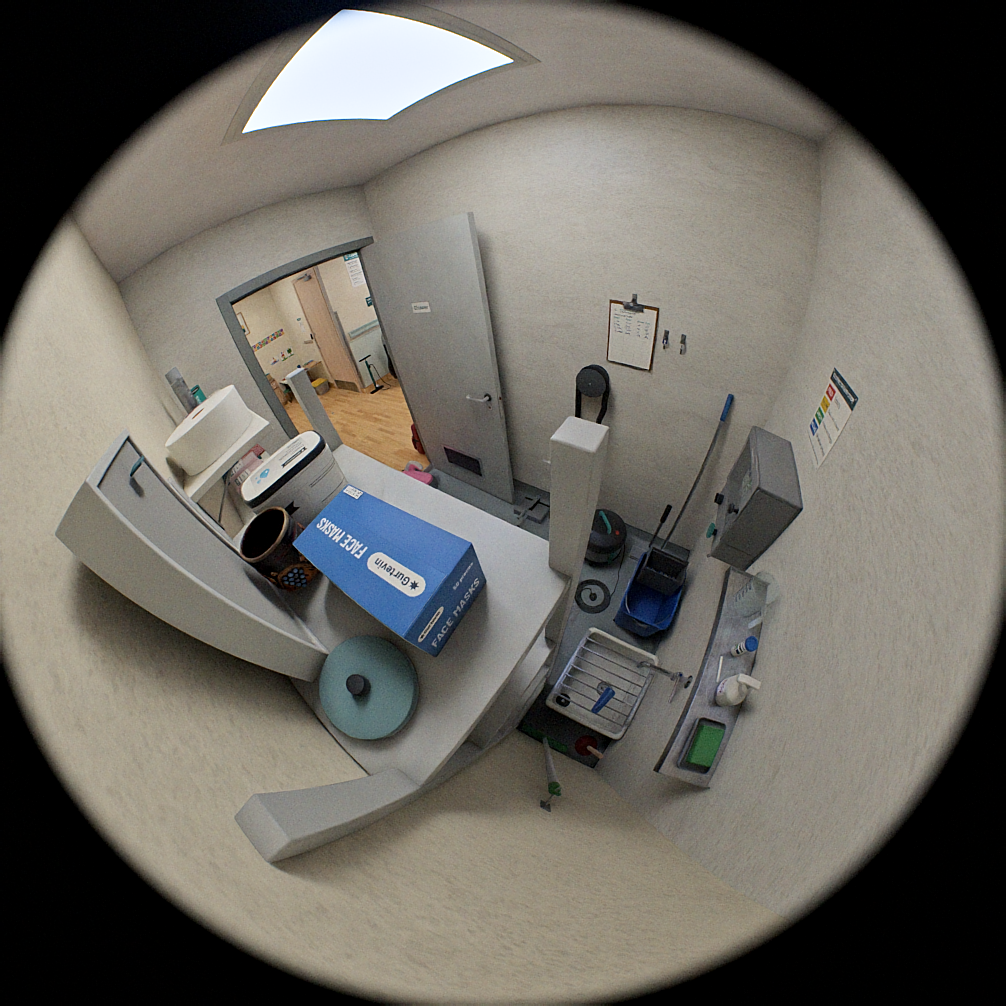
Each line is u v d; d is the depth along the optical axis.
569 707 1.366
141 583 0.091
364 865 0.071
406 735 0.218
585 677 1.468
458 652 0.273
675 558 1.489
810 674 0.263
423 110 0.364
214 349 0.945
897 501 0.168
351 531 0.284
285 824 0.054
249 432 0.478
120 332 0.283
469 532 0.369
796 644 0.351
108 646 0.053
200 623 0.135
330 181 0.787
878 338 0.183
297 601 0.326
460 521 0.382
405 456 3.114
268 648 0.197
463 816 0.205
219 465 0.418
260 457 0.950
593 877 0.125
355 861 0.071
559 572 0.318
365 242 1.321
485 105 0.383
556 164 0.658
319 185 0.778
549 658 0.749
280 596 0.322
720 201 0.463
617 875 0.130
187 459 0.392
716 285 0.740
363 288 3.421
